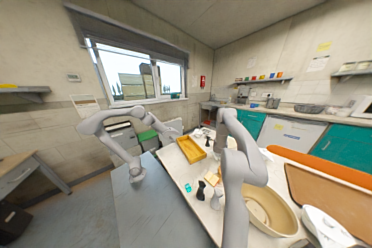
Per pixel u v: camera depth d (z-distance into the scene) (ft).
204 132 3.132
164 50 4.290
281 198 0.916
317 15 3.299
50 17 2.116
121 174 1.815
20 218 2.174
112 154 3.278
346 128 2.586
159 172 1.853
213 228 0.917
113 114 1.182
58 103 2.611
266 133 4.363
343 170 1.376
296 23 3.731
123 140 3.417
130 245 0.933
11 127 2.173
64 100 2.678
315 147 3.172
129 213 1.202
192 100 7.010
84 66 2.764
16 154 2.182
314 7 3.300
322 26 3.281
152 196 1.411
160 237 0.988
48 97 2.453
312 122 3.120
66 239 2.094
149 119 1.421
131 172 1.508
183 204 1.297
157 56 4.420
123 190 1.505
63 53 2.416
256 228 0.900
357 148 2.516
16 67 2.005
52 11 2.110
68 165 3.150
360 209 0.978
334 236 0.714
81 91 2.878
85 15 2.430
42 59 2.216
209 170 1.635
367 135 2.352
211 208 1.086
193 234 1.005
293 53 4.025
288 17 3.966
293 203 1.086
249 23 4.234
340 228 0.754
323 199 1.097
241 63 5.836
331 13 3.074
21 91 1.771
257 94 5.573
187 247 0.915
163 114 5.499
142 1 3.046
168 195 1.421
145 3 3.124
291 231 0.729
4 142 2.157
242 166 0.468
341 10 2.922
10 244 1.993
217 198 1.030
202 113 8.585
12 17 1.809
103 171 4.029
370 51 2.738
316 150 3.169
